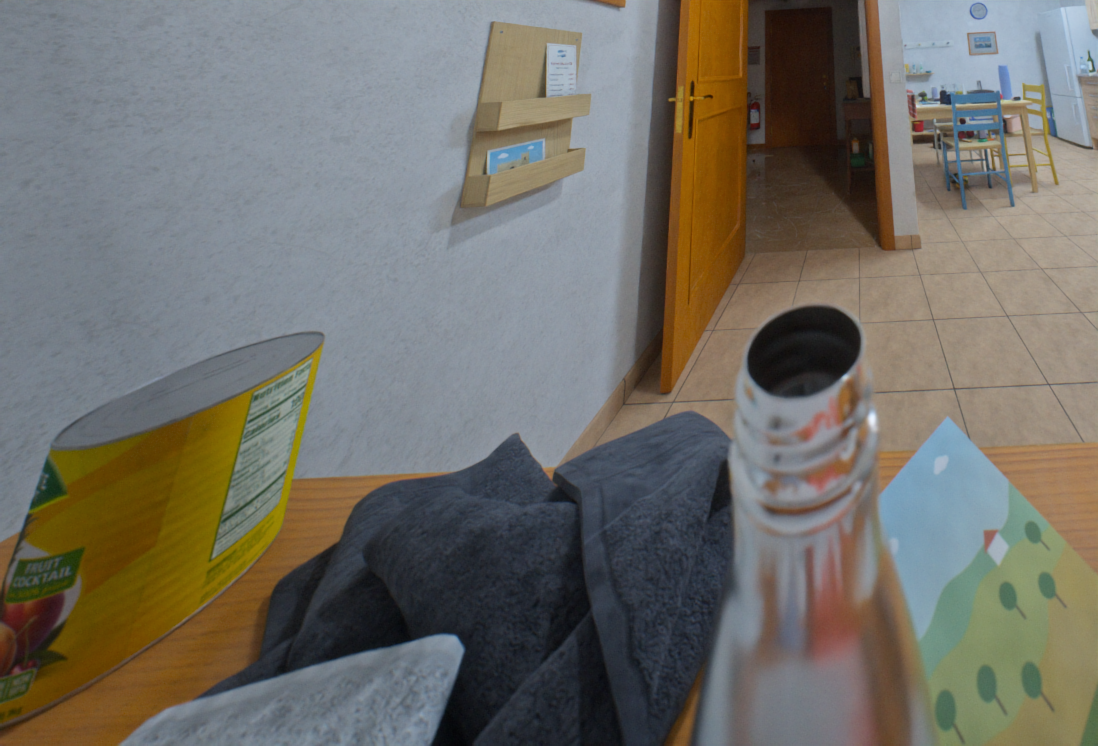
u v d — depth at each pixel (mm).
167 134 433
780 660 67
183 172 442
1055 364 1240
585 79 1101
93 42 394
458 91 750
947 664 141
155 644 168
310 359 220
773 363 102
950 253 2005
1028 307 1533
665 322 1247
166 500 174
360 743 120
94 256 388
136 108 415
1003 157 2704
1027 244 2058
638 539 162
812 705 65
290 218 522
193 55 453
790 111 5238
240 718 133
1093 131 4031
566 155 948
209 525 182
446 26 735
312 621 155
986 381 1189
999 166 3616
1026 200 2703
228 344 466
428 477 224
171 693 154
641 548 159
